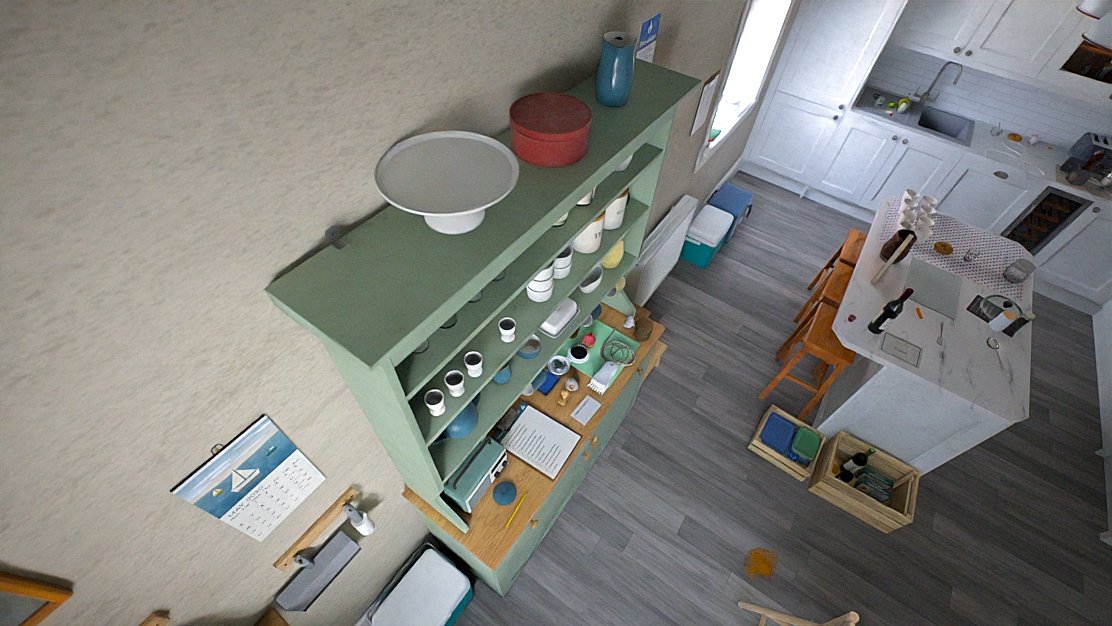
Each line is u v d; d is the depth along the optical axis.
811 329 2.692
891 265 2.688
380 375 0.924
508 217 1.021
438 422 1.237
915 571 2.510
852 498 2.579
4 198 0.532
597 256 1.662
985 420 2.200
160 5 0.568
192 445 0.914
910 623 2.353
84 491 0.774
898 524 2.508
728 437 2.946
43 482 0.713
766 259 3.991
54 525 0.757
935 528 2.659
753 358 3.337
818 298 3.302
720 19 2.267
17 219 0.550
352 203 0.963
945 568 2.527
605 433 2.547
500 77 1.155
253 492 1.117
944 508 2.735
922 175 3.859
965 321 2.449
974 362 2.282
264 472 1.116
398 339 0.806
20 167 0.532
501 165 0.957
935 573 2.508
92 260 0.634
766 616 2.147
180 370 0.820
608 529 2.564
